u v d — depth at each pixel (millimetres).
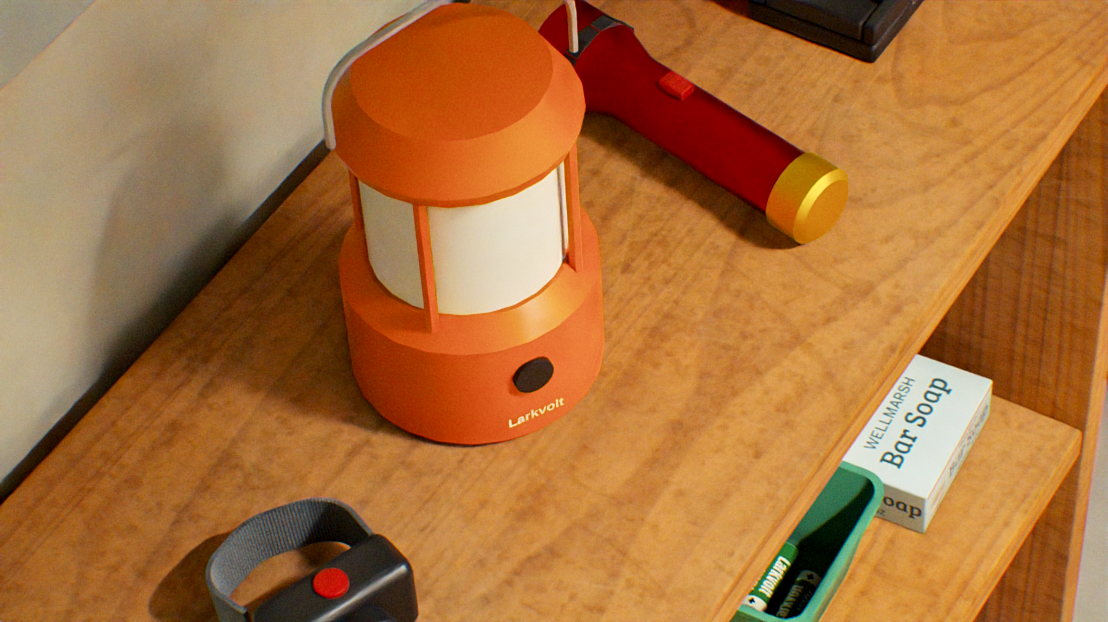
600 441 1248
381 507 1229
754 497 1224
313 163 1414
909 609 1603
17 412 1267
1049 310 1635
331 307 1308
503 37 1172
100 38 1217
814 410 1255
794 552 1613
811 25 1405
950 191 1340
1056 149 1376
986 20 1418
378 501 1231
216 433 1261
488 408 1230
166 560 1215
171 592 1203
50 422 1293
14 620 1197
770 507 1220
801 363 1273
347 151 1159
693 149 1328
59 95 1206
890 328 1285
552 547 1211
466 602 1194
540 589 1196
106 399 1276
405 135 1140
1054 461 1669
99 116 1238
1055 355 1657
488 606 1192
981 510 1648
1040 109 1374
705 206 1341
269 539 1206
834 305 1296
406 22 1132
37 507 1237
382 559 1160
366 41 1131
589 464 1240
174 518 1230
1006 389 1699
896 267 1310
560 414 1252
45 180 1220
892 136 1366
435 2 1134
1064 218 1580
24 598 1204
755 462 1237
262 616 1144
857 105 1381
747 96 1389
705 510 1221
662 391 1266
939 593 1610
